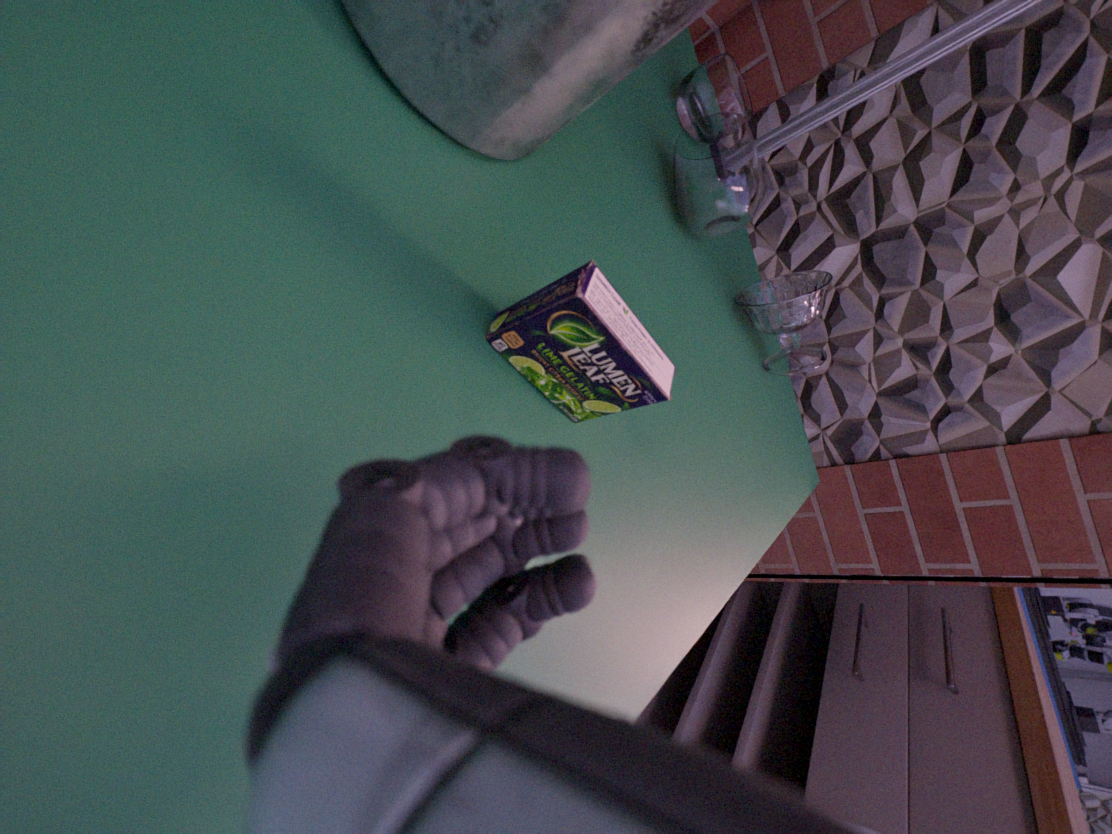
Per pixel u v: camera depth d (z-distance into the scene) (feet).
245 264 0.620
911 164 2.646
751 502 1.657
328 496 0.632
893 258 2.770
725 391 1.706
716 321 1.792
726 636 4.479
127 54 0.575
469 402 0.841
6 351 0.449
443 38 0.765
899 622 3.650
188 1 0.640
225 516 0.545
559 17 0.719
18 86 0.496
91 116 0.535
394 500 0.238
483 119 0.886
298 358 0.643
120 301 0.518
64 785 0.417
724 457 1.576
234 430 0.570
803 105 2.914
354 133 0.789
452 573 0.368
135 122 0.565
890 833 2.516
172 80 0.605
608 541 1.038
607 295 0.805
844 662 3.537
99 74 0.550
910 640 3.475
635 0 0.705
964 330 2.629
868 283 2.866
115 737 0.445
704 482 1.431
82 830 0.419
